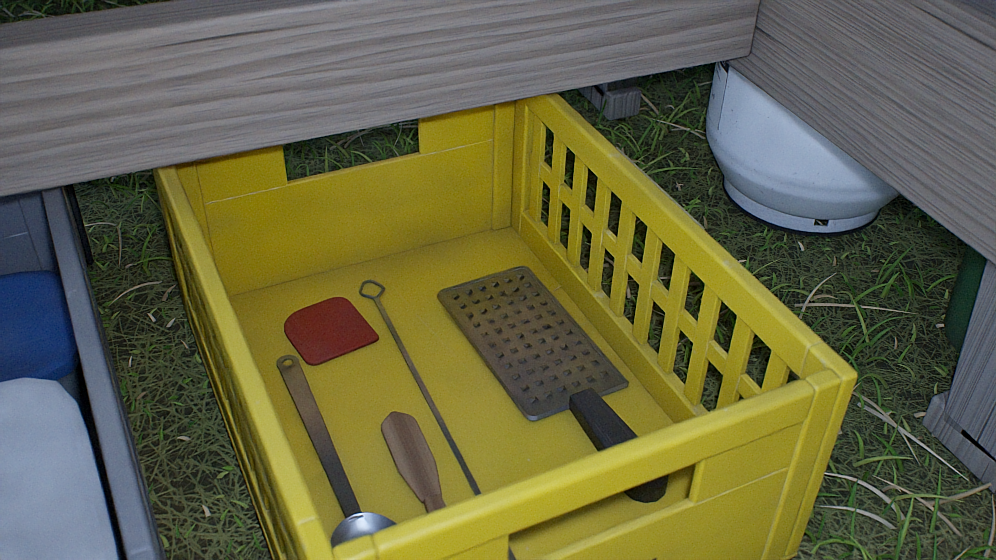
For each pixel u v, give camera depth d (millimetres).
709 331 637
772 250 904
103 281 843
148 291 834
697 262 622
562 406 707
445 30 632
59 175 585
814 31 681
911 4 596
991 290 639
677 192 977
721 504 545
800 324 555
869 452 713
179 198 637
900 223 939
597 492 479
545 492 460
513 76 674
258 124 618
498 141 826
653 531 529
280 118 621
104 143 584
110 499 640
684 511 531
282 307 794
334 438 686
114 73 563
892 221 941
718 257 602
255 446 563
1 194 577
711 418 496
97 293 830
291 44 596
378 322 782
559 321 779
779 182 865
